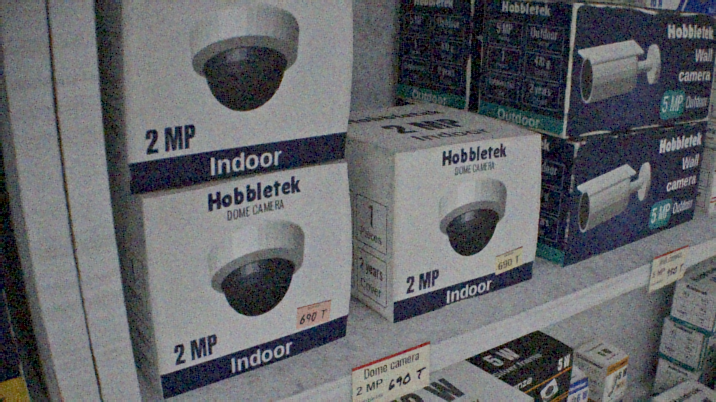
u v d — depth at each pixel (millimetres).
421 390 537
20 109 213
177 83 279
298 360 359
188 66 279
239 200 313
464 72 520
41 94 216
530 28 458
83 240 242
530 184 435
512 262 446
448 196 395
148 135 279
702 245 549
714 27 531
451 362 394
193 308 313
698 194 623
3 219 315
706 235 563
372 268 405
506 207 427
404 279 394
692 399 906
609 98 472
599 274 478
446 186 392
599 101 466
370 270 407
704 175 613
